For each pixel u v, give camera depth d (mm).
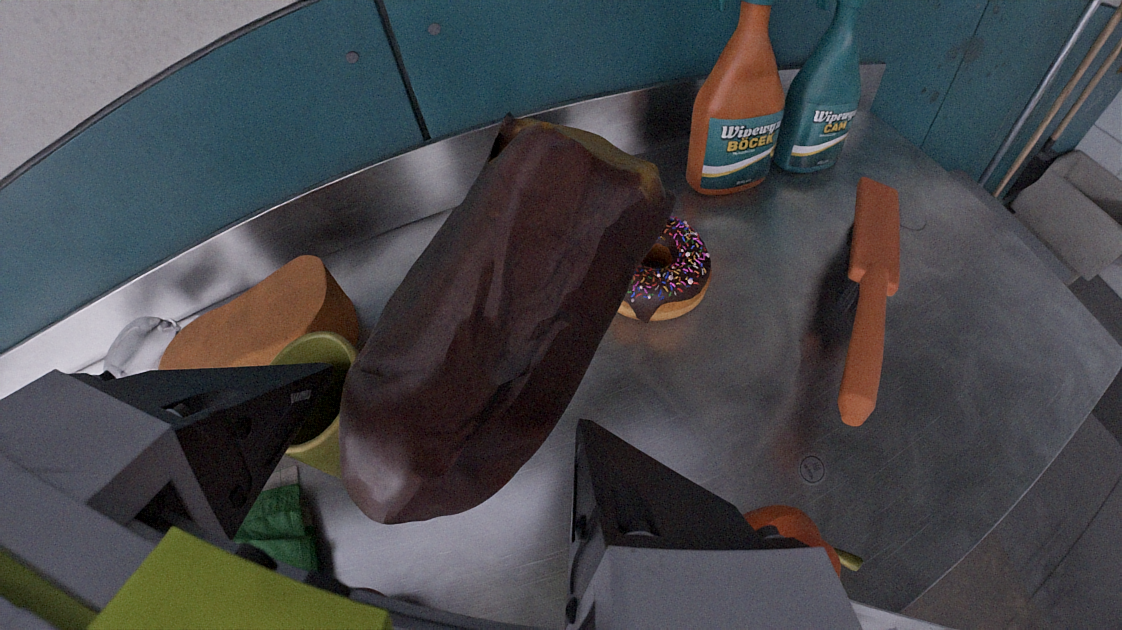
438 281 104
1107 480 725
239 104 279
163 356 287
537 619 214
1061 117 857
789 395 289
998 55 530
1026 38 508
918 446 246
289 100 300
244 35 239
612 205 106
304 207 375
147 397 57
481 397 96
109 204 270
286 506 249
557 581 229
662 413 293
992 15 444
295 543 228
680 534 64
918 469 236
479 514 259
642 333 336
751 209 412
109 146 235
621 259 116
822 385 290
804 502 240
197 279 373
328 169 371
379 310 375
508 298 100
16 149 184
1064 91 642
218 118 277
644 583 50
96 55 182
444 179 420
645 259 363
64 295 300
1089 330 268
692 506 75
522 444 111
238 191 340
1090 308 1115
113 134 231
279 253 402
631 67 403
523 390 102
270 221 368
